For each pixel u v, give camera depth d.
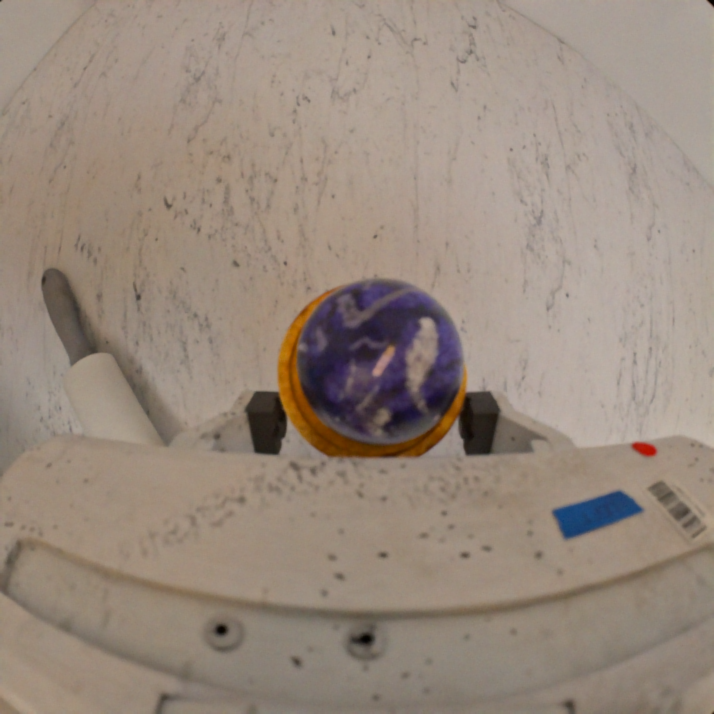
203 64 0.254
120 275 0.266
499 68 0.258
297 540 0.056
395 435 0.093
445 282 0.271
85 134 0.255
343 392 0.088
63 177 0.258
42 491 0.059
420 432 0.097
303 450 0.277
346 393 0.087
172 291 0.268
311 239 0.267
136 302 0.268
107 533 0.053
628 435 0.281
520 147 0.264
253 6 0.249
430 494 0.066
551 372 0.276
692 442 0.067
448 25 0.254
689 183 0.266
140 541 0.053
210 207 0.264
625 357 0.276
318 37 0.254
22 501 0.055
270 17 0.251
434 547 0.054
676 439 0.071
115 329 0.269
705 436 0.284
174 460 0.075
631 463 0.066
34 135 0.252
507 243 0.269
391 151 0.263
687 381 0.279
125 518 0.057
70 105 0.251
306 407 0.118
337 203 0.266
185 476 0.070
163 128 0.258
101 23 0.242
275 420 0.116
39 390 0.271
